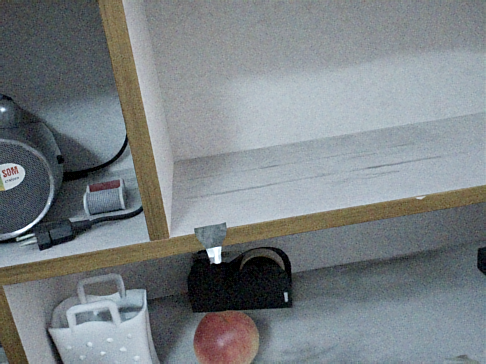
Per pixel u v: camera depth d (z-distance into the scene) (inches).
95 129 28.06
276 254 29.65
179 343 27.33
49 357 22.47
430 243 33.37
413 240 33.13
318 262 32.74
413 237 33.06
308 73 28.63
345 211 19.68
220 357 22.95
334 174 23.50
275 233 19.59
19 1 25.48
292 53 28.14
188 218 20.66
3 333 19.46
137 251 19.06
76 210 23.33
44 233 19.36
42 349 21.80
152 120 19.78
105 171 28.91
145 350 23.46
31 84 26.86
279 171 24.95
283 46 27.95
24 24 25.86
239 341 23.18
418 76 29.55
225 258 31.75
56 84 27.02
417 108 30.19
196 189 23.97
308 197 21.17
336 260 32.87
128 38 16.56
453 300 27.90
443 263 31.65
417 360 23.82
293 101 29.03
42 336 22.06
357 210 19.73
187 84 27.92
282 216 19.63
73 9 25.95
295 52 28.15
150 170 18.10
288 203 20.82
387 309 27.87
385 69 29.15
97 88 27.37
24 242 20.52
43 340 22.09
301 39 27.96
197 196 23.02
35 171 20.32
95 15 26.18
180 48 27.26
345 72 28.89
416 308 27.64
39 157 20.35
